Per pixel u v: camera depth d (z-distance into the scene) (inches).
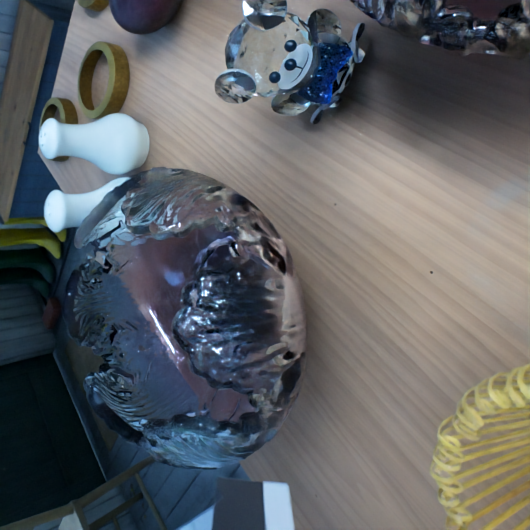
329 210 8.75
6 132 80.66
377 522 7.90
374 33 8.05
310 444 9.05
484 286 6.63
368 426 8.06
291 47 6.58
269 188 9.99
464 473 3.65
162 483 68.50
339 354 8.54
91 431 87.96
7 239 96.75
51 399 93.26
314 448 8.97
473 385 6.73
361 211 8.21
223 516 3.04
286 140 9.62
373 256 8.02
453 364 6.95
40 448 83.91
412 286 7.46
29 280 106.32
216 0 11.49
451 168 7.01
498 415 6.47
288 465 9.48
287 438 9.51
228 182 11.06
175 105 12.86
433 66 7.24
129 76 14.96
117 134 13.13
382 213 7.89
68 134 12.51
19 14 75.42
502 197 6.46
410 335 7.48
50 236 101.56
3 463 79.41
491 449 3.78
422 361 7.32
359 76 8.28
